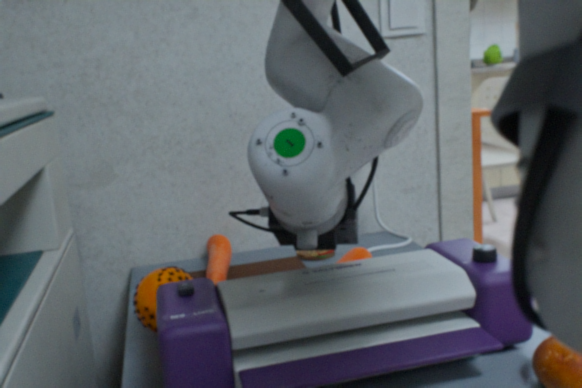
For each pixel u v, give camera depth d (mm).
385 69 494
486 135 3496
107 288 1024
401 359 553
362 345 586
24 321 577
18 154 633
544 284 202
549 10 194
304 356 574
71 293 839
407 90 486
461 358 613
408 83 491
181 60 984
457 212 1138
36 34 928
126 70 967
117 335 1042
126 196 1003
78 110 962
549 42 194
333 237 625
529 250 214
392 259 678
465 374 596
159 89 984
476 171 2953
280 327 569
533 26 206
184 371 547
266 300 589
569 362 533
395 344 582
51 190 796
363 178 1094
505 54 4598
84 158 977
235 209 1050
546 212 196
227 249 958
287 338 576
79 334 863
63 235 845
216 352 551
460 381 584
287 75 512
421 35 1070
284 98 535
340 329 588
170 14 967
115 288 1027
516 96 196
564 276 189
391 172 1104
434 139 1112
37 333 609
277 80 522
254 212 635
